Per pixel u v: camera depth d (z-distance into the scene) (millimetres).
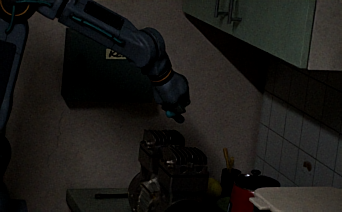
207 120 2985
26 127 2801
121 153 2920
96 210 2712
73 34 2690
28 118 2796
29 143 2816
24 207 2459
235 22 2440
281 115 2880
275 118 2919
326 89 2617
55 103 2810
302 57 2092
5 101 2204
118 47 2195
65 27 2761
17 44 2175
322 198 2014
